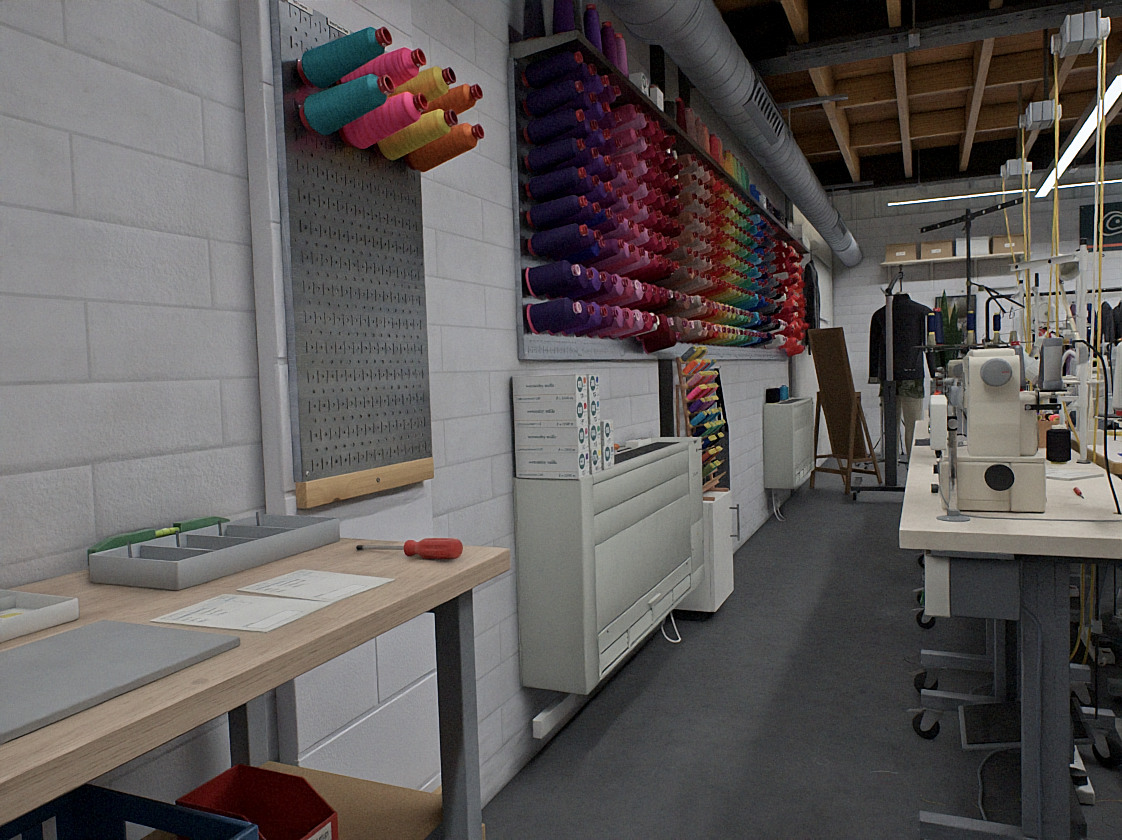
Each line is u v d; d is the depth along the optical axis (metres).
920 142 6.164
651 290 2.915
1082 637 3.176
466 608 1.127
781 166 4.790
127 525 1.176
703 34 2.922
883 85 4.652
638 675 2.988
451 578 1.015
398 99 1.439
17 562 1.035
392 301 1.654
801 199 5.747
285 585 0.984
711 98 3.538
